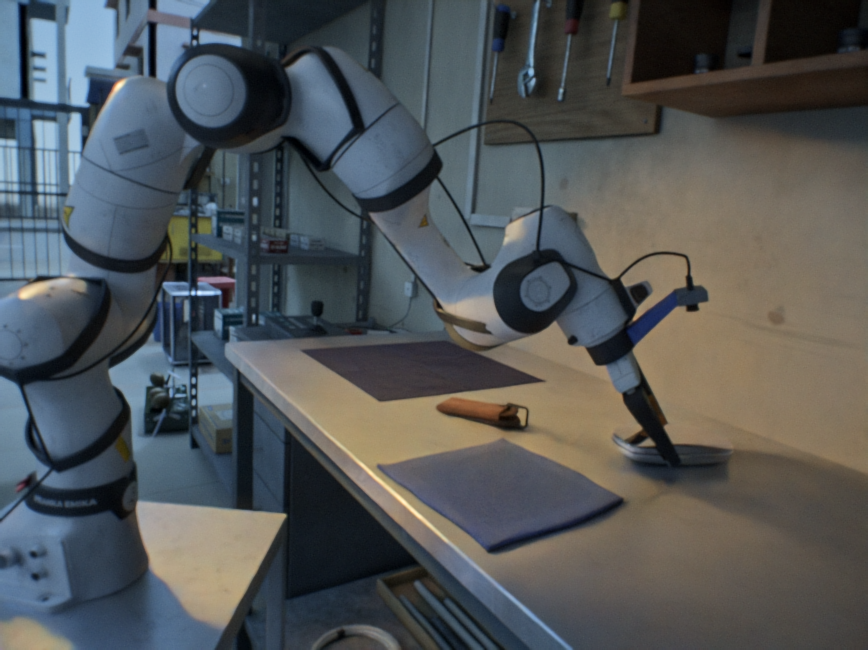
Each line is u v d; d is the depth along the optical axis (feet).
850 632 1.550
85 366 2.209
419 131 2.236
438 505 2.065
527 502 2.140
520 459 2.508
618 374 2.463
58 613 2.320
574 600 1.626
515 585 1.676
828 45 2.503
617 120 3.713
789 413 2.962
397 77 6.083
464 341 2.661
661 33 2.860
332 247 7.613
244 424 4.166
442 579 2.023
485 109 4.906
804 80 2.269
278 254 6.238
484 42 4.822
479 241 5.045
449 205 5.395
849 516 2.207
